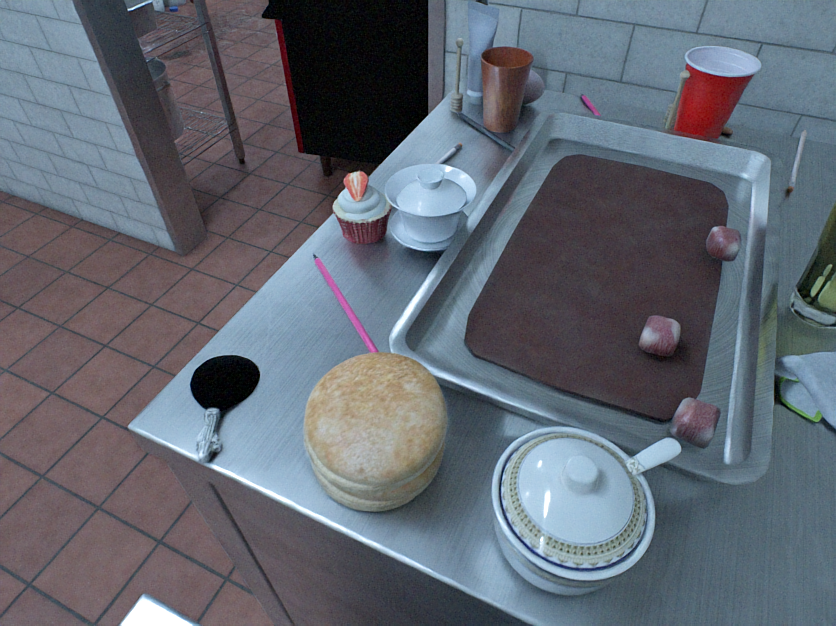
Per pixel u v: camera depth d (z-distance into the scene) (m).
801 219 0.703
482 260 0.645
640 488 0.381
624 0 0.937
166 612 0.447
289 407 0.510
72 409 1.607
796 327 0.576
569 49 1.026
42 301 1.914
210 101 2.950
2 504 1.410
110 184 1.981
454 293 0.607
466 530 0.431
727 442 0.478
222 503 0.565
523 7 1.012
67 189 2.133
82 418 1.586
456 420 0.500
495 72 0.784
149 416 0.504
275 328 0.578
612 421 0.494
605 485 0.366
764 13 0.868
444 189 0.619
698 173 0.770
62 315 1.867
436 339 0.561
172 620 0.443
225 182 2.417
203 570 1.296
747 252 0.652
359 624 0.636
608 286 0.607
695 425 0.446
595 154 0.806
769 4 0.858
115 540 1.345
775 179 0.695
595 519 0.353
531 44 1.049
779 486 0.455
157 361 1.729
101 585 1.274
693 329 0.563
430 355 0.547
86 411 1.602
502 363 0.534
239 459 0.474
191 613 1.233
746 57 0.774
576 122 0.818
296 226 2.199
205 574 1.290
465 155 0.813
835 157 0.805
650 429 0.488
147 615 0.445
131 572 1.294
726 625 0.384
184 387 0.526
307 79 2.090
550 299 0.594
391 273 0.636
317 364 0.545
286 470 0.467
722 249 0.610
